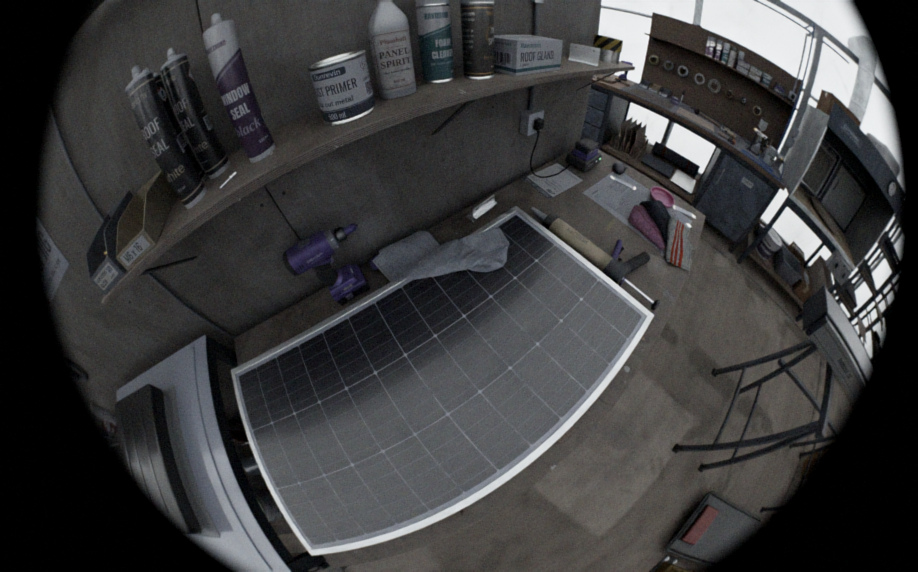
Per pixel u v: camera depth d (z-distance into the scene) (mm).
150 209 152
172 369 240
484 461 282
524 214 725
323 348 438
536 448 293
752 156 1106
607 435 786
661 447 626
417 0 334
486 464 277
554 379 393
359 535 129
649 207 722
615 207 816
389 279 645
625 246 689
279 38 287
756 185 1099
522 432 321
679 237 640
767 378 430
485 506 233
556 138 1056
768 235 1099
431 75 432
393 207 695
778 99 874
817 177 620
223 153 264
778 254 1065
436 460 284
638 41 2176
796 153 761
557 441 320
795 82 611
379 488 227
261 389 331
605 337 443
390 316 508
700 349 991
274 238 486
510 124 814
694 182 1914
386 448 294
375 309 519
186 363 275
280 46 297
